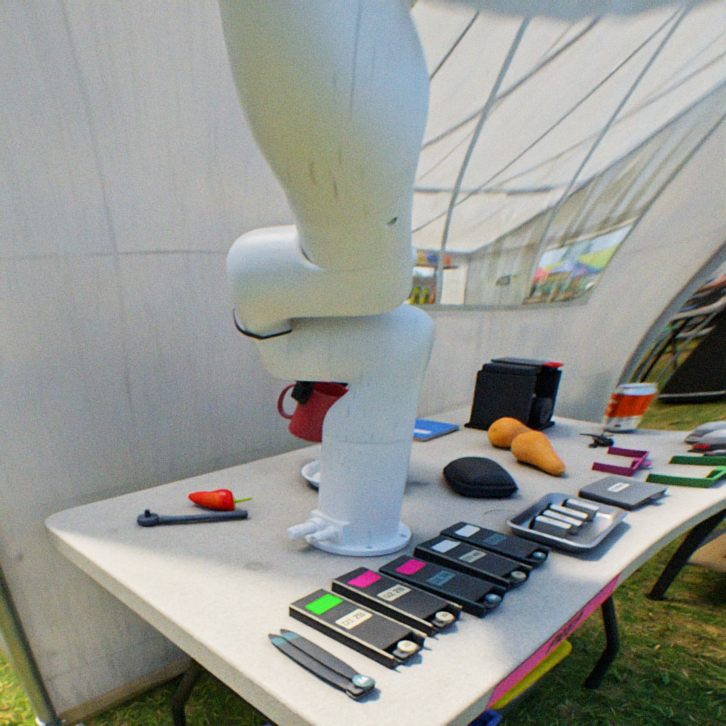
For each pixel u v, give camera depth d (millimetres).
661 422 3716
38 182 690
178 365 959
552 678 1288
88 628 1112
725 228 2068
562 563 555
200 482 866
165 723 1240
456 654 427
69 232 741
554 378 1066
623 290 1929
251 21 276
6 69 653
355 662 426
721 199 1915
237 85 297
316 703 385
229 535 666
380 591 496
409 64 292
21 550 940
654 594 1578
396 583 508
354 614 462
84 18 689
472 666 412
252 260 414
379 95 286
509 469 854
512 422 930
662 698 1203
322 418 845
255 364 1063
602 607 1143
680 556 1489
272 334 489
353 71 277
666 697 1206
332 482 578
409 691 391
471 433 1075
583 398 2211
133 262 822
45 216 711
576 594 496
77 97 694
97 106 708
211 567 589
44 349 806
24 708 1305
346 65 276
